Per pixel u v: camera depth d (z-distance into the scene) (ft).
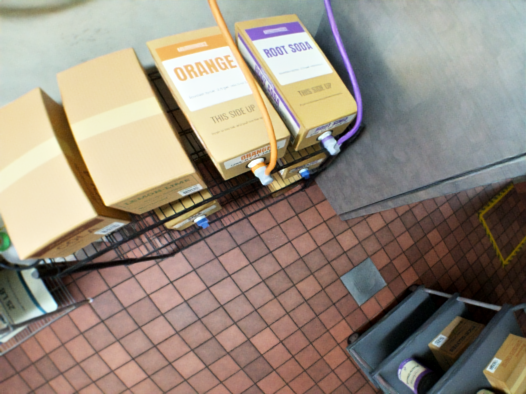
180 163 1.472
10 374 2.665
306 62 1.917
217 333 4.401
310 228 5.386
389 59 1.898
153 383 3.820
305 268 5.238
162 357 3.959
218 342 4.385
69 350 3.308
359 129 2.418
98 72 1.294
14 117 1.032
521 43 1.131
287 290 5.031
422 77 1.768
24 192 1.071
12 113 1.023
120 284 3.850
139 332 3.868
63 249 1.342
